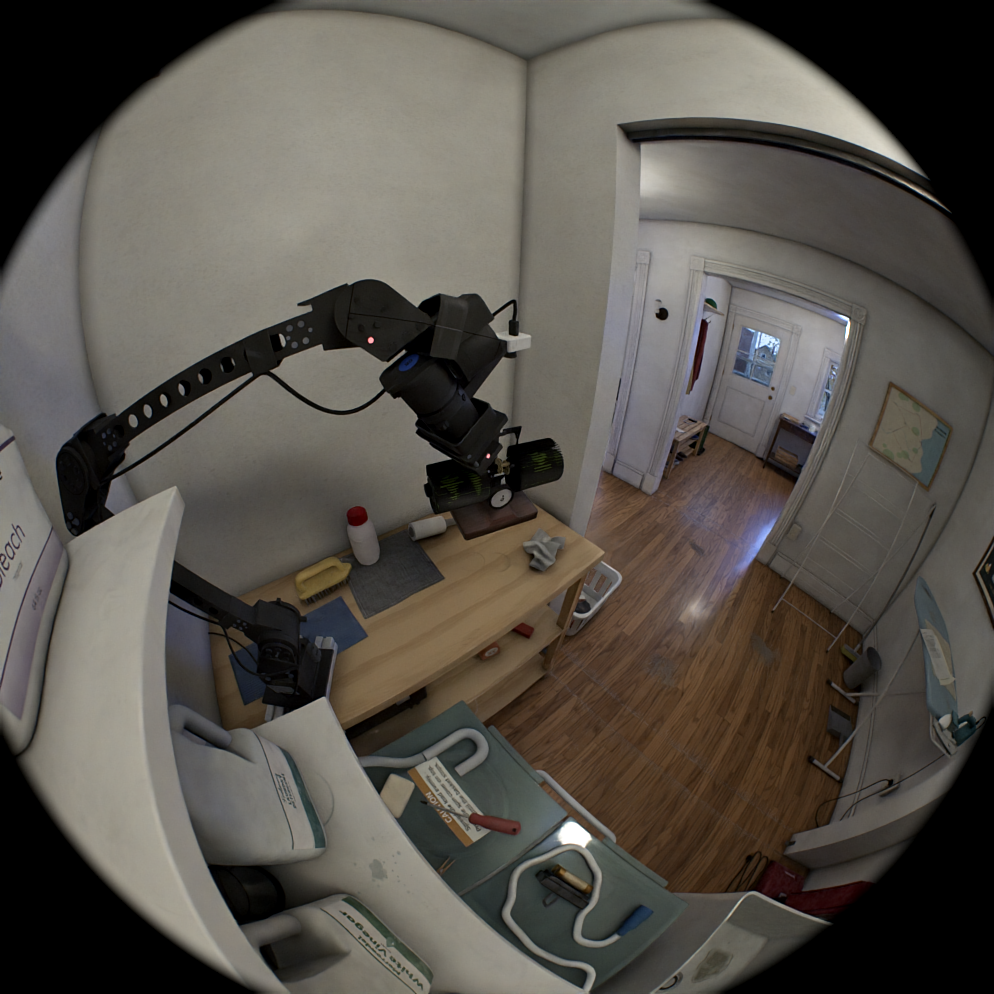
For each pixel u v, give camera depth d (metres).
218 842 0.079
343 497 0.791
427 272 0.631
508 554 0.882
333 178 0.375
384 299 0.221
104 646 0.057
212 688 0.449
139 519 0.127
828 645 1.283
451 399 0.311
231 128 0.160
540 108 0.419
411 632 0.664
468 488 0.405
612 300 0.633
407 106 0.327
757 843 0.496
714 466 3.426
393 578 0.784
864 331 0.856
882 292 0.601
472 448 0.342
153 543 0.113
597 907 0.347
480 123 0.435
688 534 2.341
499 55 0.272
